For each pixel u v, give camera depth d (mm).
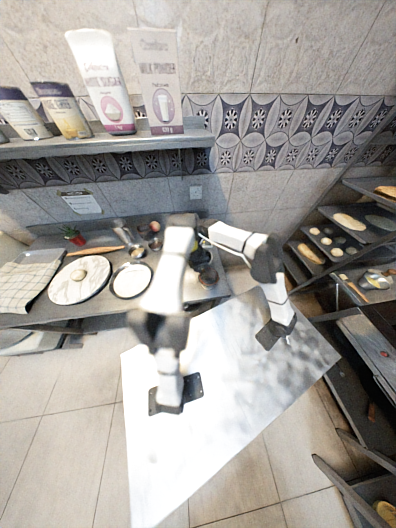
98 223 865
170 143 408
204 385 412
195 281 639
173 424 360
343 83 507
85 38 297
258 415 369
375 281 703
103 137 428
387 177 747
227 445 335
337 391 818
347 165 683
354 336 690
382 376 593
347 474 736
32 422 882
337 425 857
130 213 874
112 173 663
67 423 880
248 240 316
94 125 497
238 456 788
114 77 334
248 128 590
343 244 926
